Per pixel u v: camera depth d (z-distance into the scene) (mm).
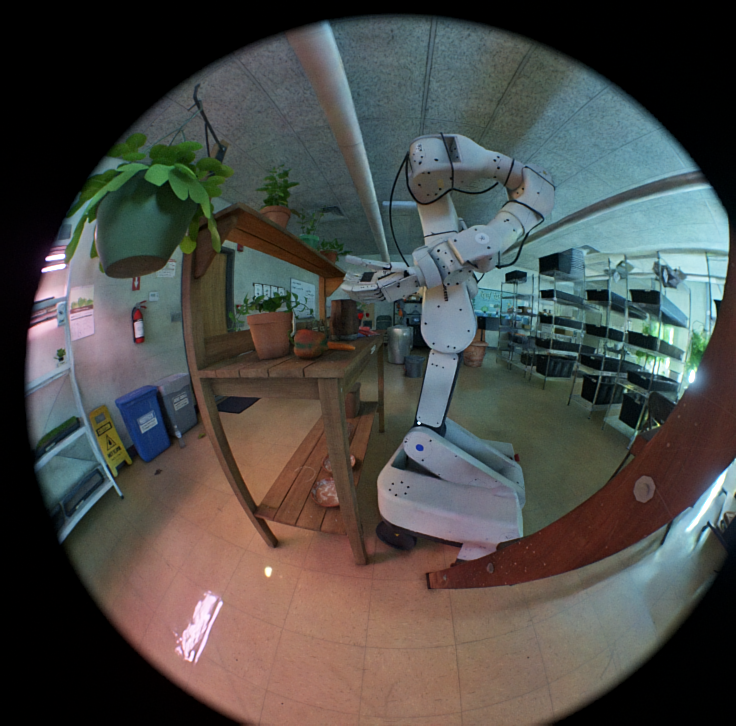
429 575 604
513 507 565
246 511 602
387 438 1680
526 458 1349
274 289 3508
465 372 3682
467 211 2768
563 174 1089
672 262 1107
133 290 770
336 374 411
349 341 834
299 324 1099
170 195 98
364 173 1449
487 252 349
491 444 933
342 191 2213
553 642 207
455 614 454
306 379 470
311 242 812
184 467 1011
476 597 511
